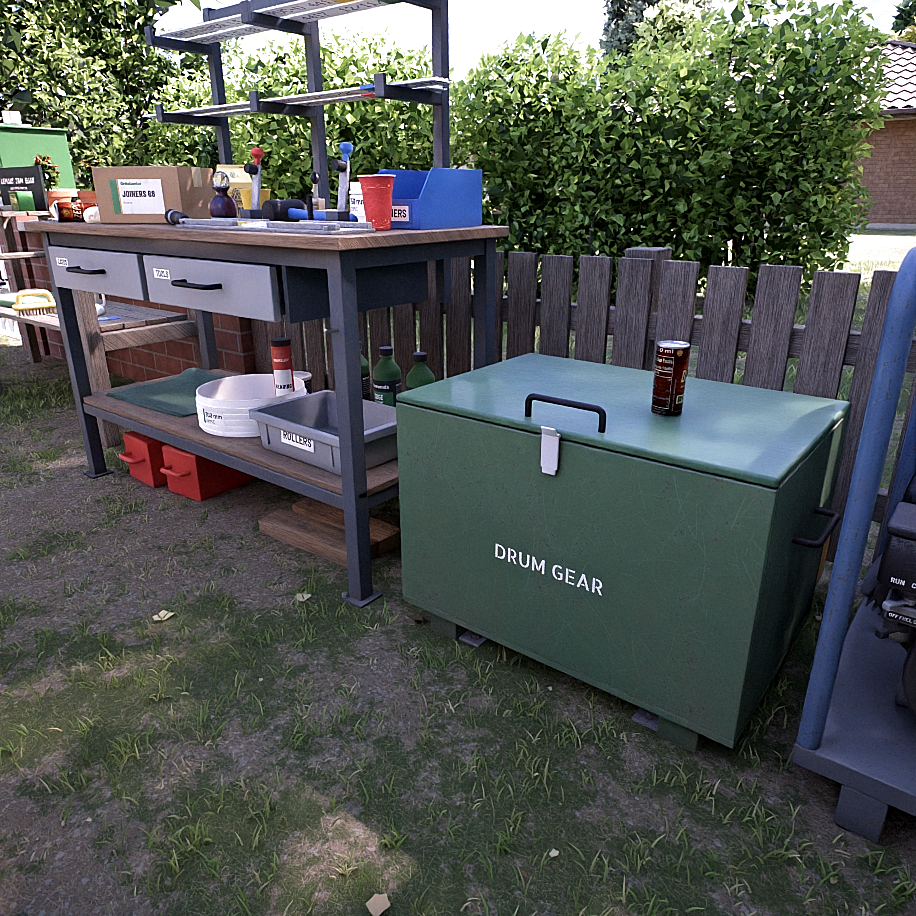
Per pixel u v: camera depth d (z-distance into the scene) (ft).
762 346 5.374
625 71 15.835
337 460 5.213
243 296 5.012
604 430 3.672
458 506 4.337
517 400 4.248
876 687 3.803
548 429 3.695
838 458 4.238
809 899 3.006
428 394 4.382
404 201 4.986
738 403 4.170
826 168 16.664
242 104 6.234
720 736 3.630
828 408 4.067
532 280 6.472
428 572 4.685
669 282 5.678
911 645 3.332
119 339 8.306
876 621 4.386
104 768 3.754
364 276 5.351
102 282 6.231
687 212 17.253
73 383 7.319
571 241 17.532
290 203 5.704
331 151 15.765
